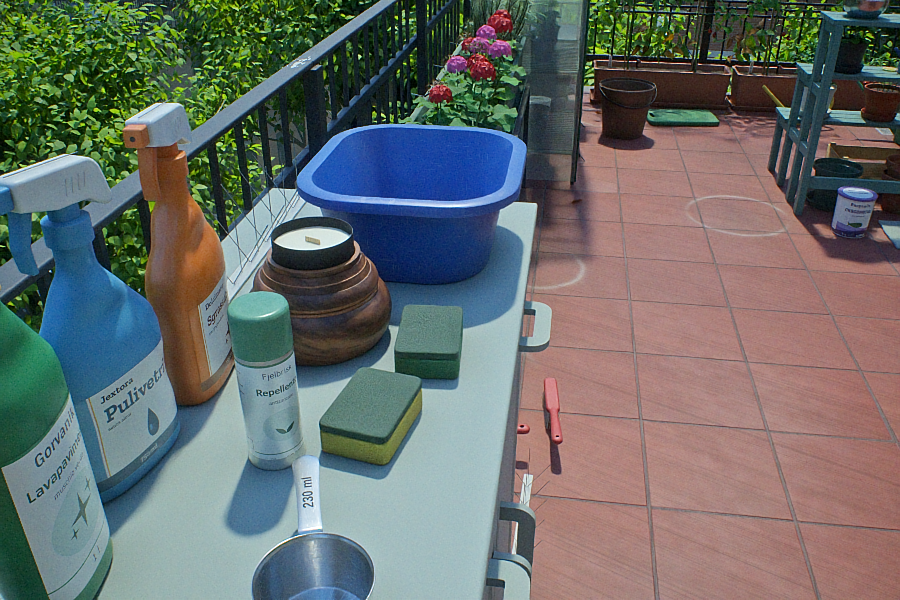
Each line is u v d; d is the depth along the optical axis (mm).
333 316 791
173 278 689
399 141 1135
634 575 1657
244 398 646
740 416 2130
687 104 4734
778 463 1966
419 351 780
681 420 2116
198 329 723
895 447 2014
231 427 726
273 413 647
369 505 639
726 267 2906
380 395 716
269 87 1405
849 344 2446
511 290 956
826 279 2825
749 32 4472
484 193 1127
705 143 4169
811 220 3287
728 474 1929
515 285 967
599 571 1667
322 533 543
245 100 1330
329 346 791
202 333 730
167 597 557
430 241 924
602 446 2023
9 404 455
